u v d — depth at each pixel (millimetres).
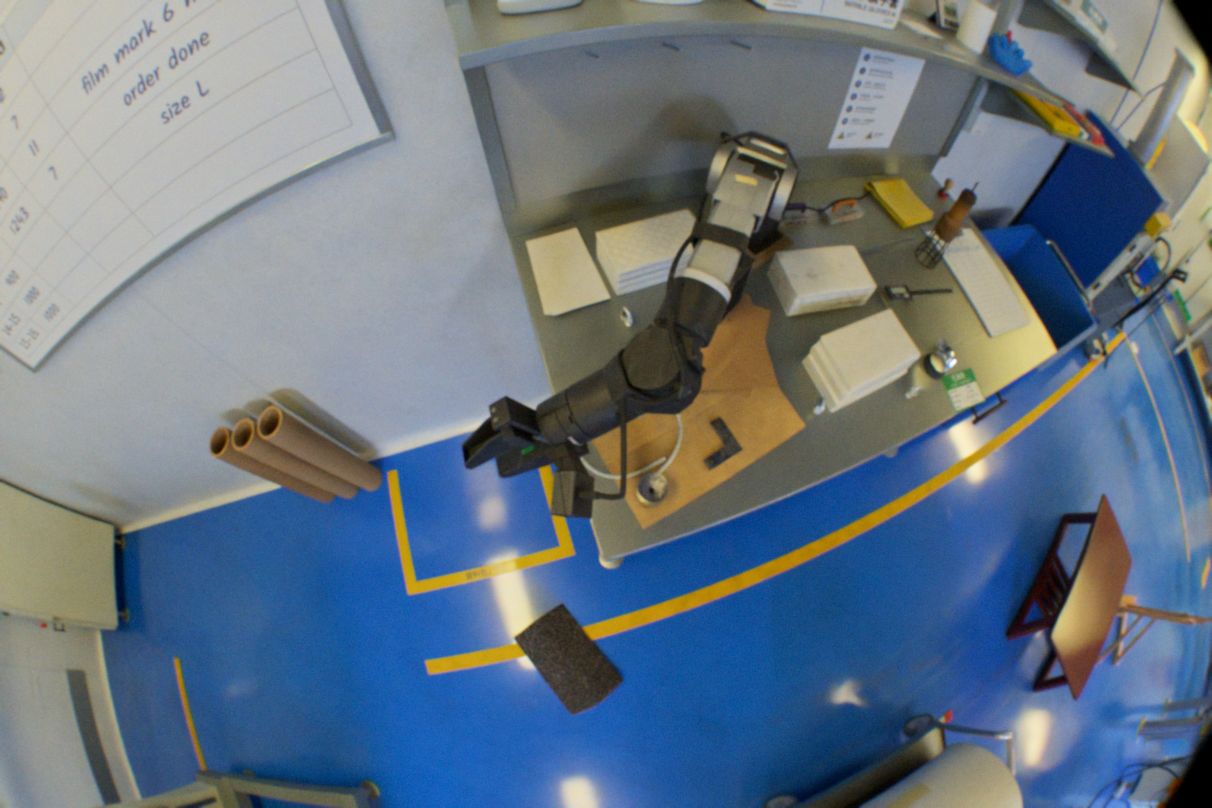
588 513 414
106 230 424
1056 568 1082
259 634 1288
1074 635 725
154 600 1327
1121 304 1082
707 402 649
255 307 773
